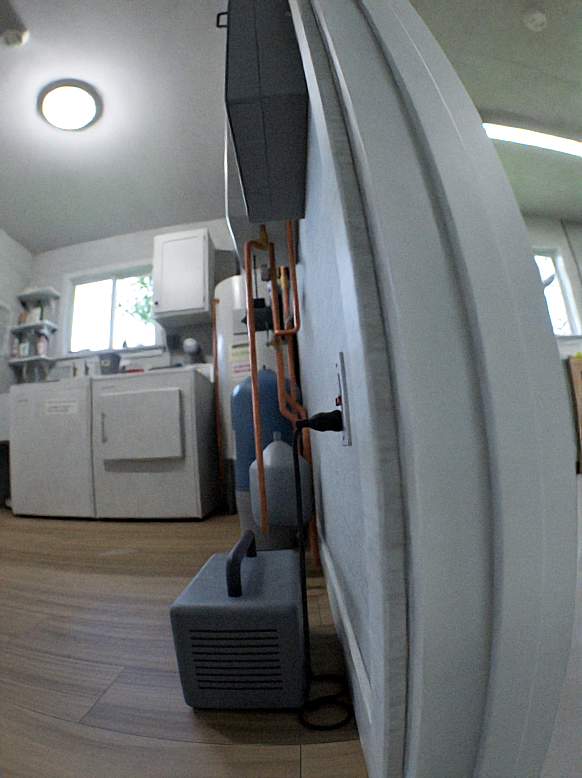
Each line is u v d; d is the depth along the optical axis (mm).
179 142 2105
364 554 384
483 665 178
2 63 1137
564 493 193
